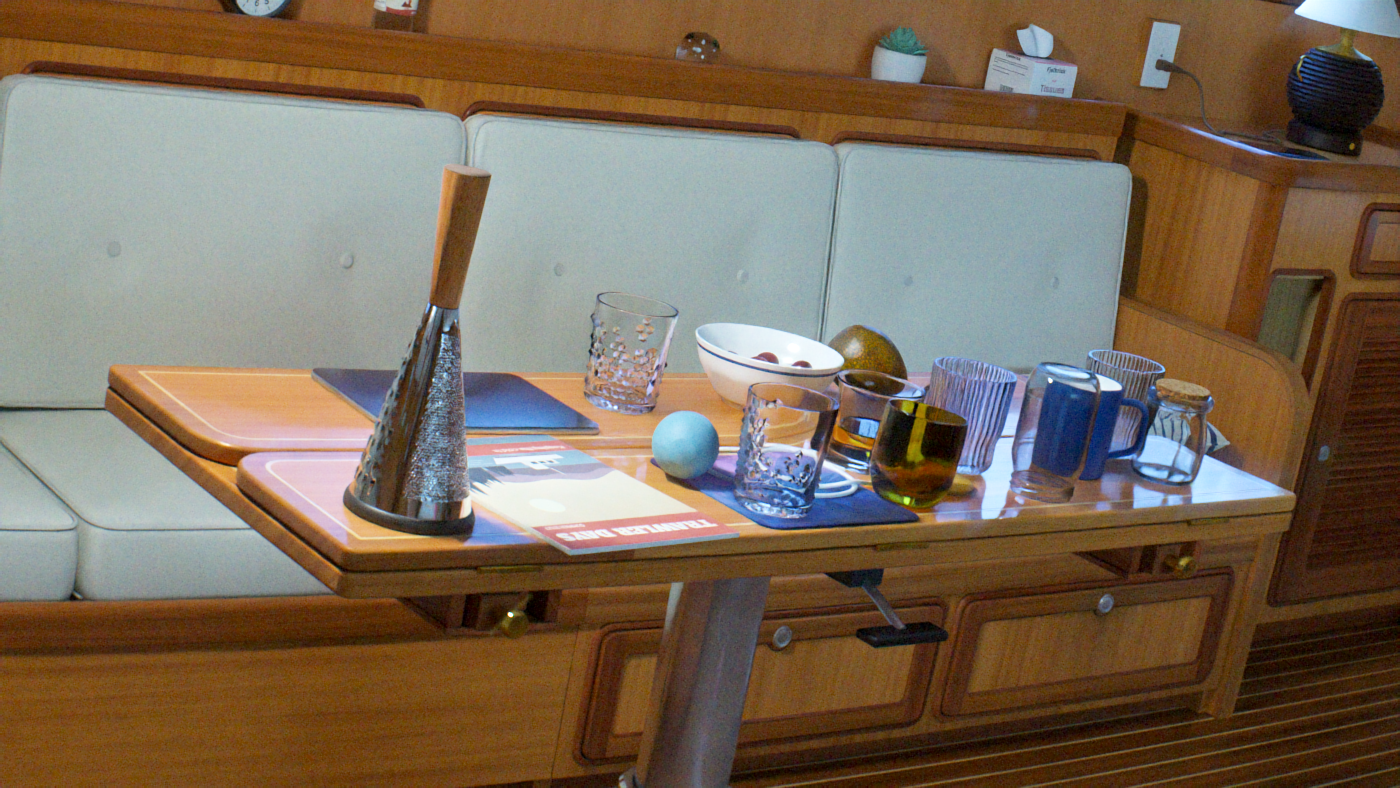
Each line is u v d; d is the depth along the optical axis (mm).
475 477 2105
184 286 3100
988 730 3803
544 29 3685
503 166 3437
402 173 3323
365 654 2934
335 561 1878
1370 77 4578
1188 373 4206
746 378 2497
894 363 2662
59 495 2744
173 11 3121
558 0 3691
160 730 2753
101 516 2702
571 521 2049
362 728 2950
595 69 3589
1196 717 4075
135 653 2714
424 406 1950
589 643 3168
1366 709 4271
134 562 2714
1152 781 3748
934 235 3996
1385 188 4394
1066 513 2414
